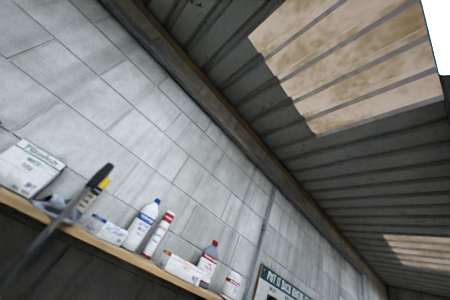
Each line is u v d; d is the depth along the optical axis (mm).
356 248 2761
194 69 1407
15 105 723
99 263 781
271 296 1313
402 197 1672
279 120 1541
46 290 667
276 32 1088
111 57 1011
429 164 1362
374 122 1267
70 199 634
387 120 1226
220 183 1320
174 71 1206
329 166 1728
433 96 1064
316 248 1988
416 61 957
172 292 943
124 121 979
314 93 1276
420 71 1003
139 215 847
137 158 983
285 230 1695
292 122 1544
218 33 1210
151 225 863
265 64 1247
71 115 834
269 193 1664
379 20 912
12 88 729
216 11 1147
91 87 913
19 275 635
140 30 1108
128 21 1070
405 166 1457
